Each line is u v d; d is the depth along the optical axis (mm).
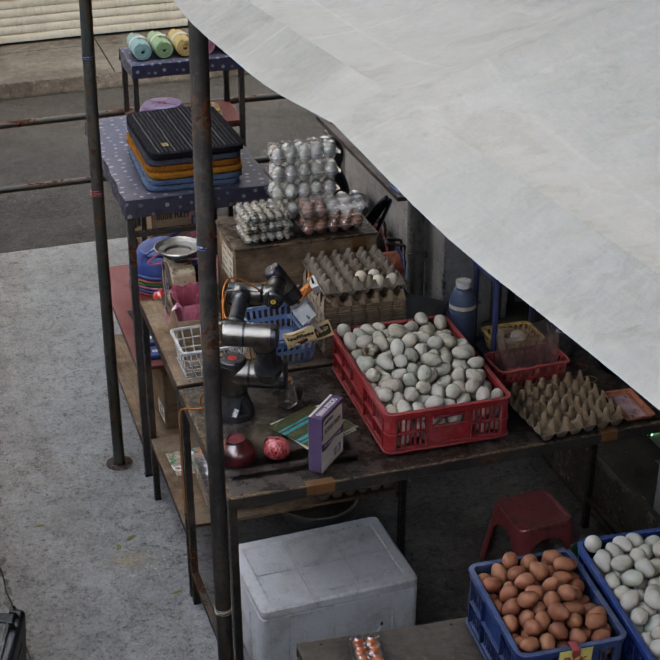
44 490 5673
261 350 4182
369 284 4744
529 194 1492
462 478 5761
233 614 4230
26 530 5415
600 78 1805
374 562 4689
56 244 7985
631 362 1178
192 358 4807
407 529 5433
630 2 1917
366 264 4889
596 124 1718
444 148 1682
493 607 3458
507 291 6549
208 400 3642
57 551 5291
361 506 5578
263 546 4772
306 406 4509
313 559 4705
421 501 5609
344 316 4734
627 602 3424
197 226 3421
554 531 5022
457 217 1541
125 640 4816
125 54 7237
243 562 4686
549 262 1370
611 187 1575
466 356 4445
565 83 1819
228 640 4019
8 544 5328
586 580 3554
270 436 4204
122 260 7769
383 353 4427
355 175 7962
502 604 3501
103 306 5500
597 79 1805
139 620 4918
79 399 6356
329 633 4580
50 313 7165
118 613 4953
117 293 6167
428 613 4959
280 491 4066
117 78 10746
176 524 5462
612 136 1685
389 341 4520
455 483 5728
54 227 8216
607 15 1907
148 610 4971
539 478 5757
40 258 7801
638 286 1259
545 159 1668
